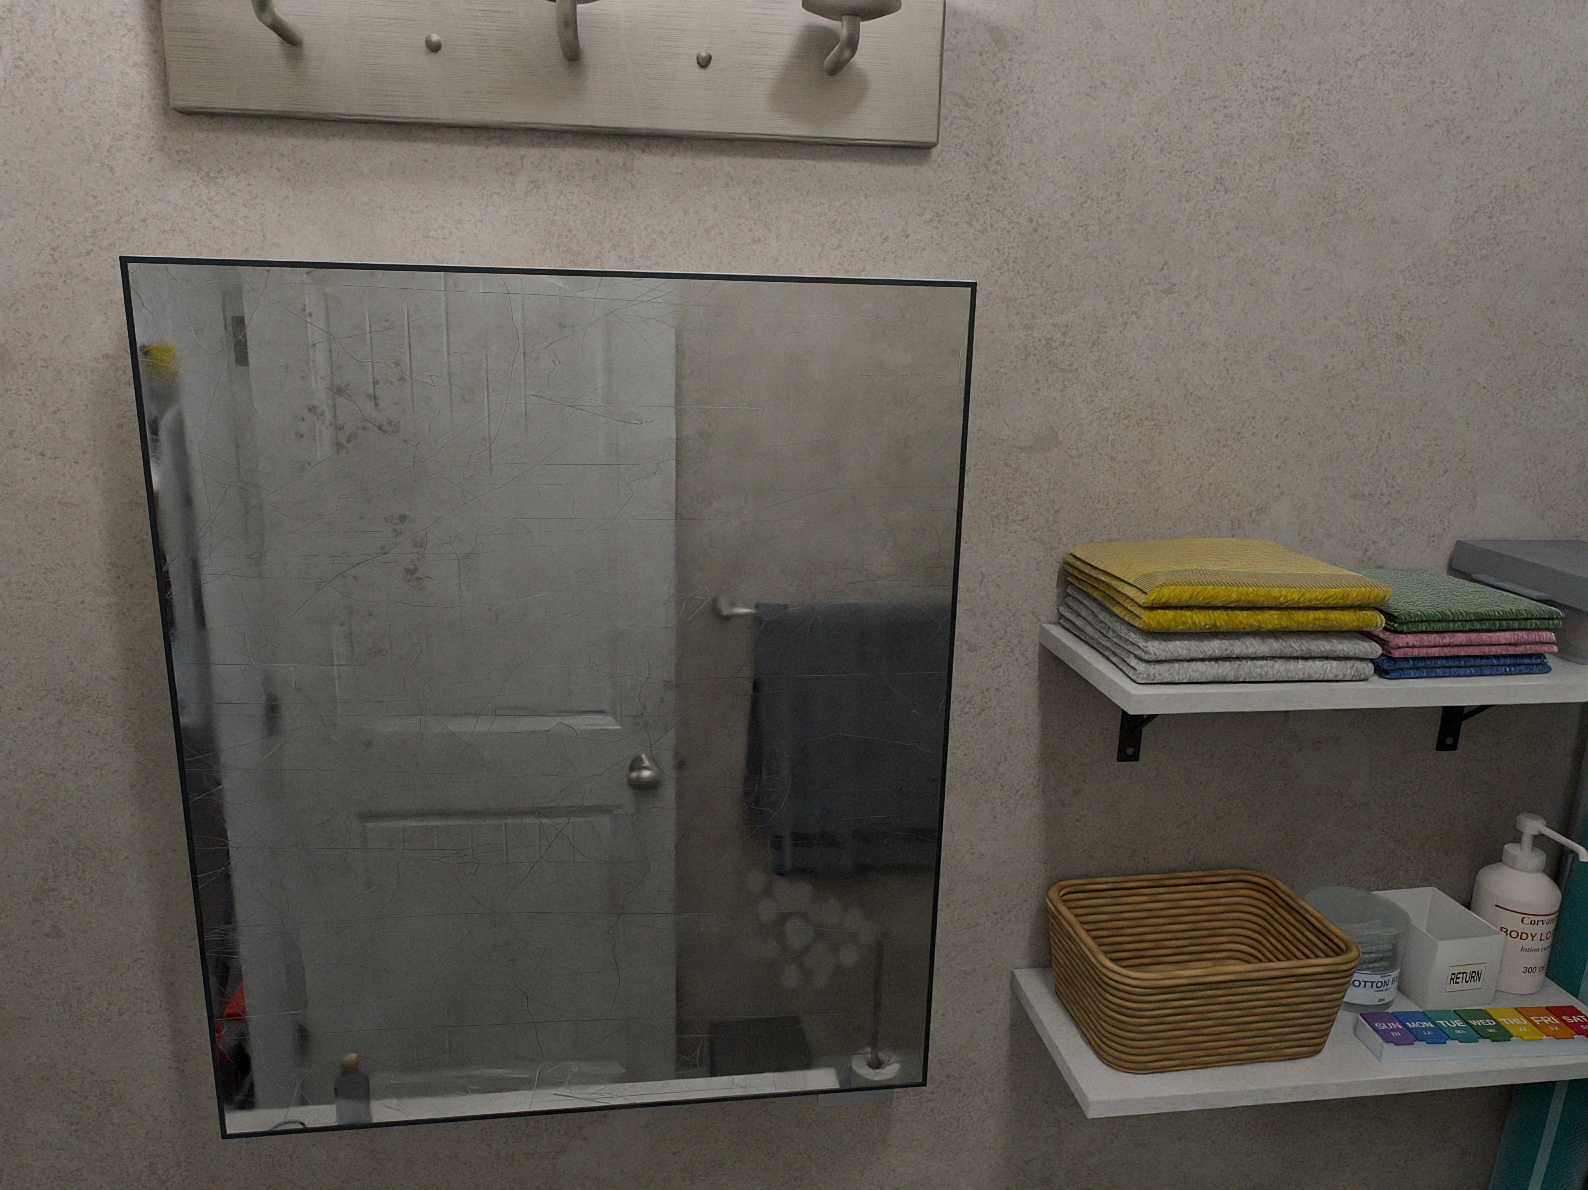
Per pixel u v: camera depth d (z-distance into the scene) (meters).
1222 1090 0.975
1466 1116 1.284
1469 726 1.155
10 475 0.901
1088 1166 1.225
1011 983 1.148
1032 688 1.075
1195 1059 0.992
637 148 0.907
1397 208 1.009
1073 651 0.980
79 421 0.898
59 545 0.919
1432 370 1.053
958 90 0.931
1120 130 0.958
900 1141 1.182
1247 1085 0.982
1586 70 1.003
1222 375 1.025
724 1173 1.160
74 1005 1.017
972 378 0.993
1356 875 1.181
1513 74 0.994
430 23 0.845
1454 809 1.178
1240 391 1.031
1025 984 1.122
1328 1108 1.253
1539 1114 1.180
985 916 1.129
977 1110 1.186
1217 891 1.135
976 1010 1.155
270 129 0.867
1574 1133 1.164
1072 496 1.033
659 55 0.873
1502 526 1.104
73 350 0.885
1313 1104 1.248
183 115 0.856
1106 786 1.112
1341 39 0.966
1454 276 1.033
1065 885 1.100
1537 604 0.942
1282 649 0.887
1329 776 1.146
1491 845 1.196
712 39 0.875
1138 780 1.116
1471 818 1.184
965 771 1.086
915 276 0.964
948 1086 1.173
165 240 0.875
